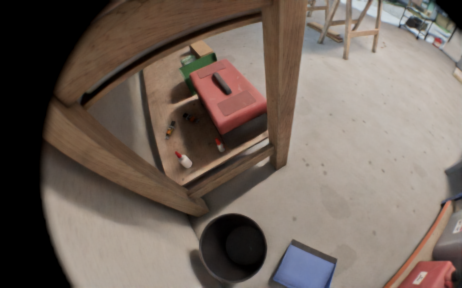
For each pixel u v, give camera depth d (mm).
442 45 2158
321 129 1041
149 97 882
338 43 1556
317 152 972
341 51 1474
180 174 660
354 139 1009
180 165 677
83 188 250
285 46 318
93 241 217
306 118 1078
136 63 238
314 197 863
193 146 715
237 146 710
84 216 222
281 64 357
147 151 735
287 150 788
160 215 565
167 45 255
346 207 836
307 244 767
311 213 829
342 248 751
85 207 235
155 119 797
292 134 1026
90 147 219
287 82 420
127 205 400
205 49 884
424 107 1166
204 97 596
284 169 930
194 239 739
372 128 1048
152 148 820
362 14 1301
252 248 760
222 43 1564
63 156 209
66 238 151
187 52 1091
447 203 733
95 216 256
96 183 303
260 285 690
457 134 1053
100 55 145
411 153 966
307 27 1734
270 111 554
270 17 270
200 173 661
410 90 1254
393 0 3587
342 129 1041
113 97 553
